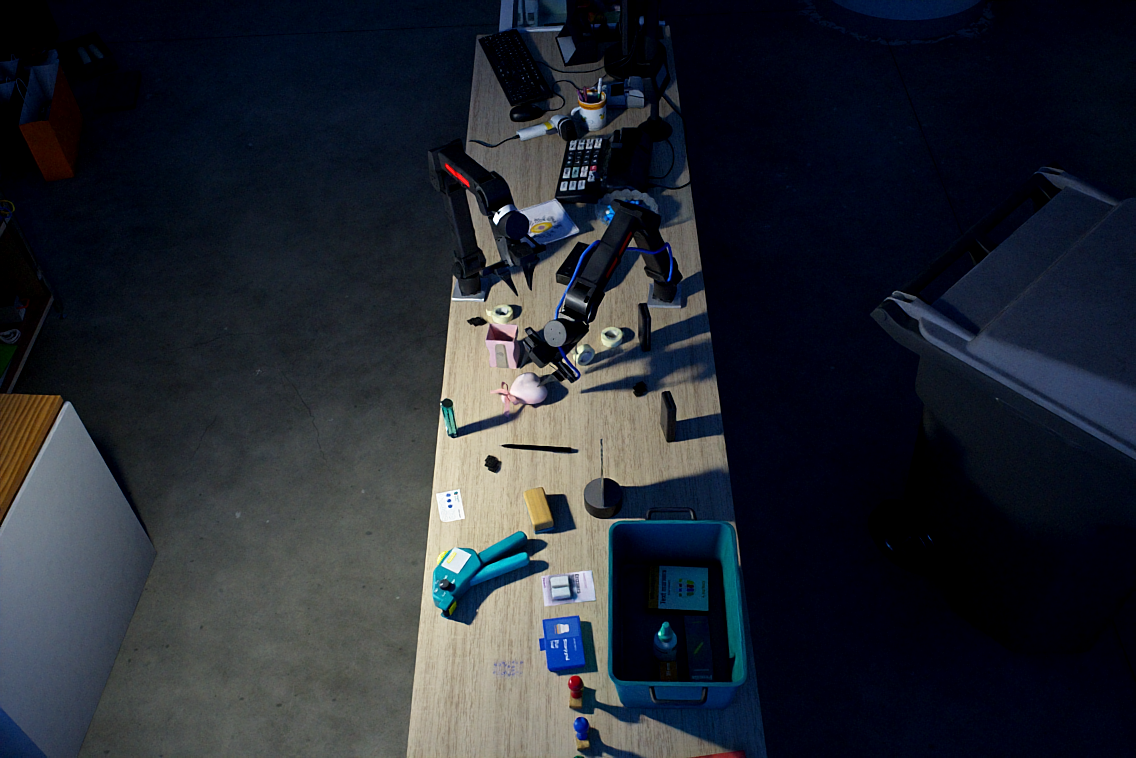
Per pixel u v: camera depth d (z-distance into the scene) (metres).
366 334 4.234
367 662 3.277
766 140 4.949
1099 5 5.581
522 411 2.662
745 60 5.409
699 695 2.053
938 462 2.921
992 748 2.998
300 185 4.907
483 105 3.572
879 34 5.477
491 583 2.336
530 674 2.187
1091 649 3.181
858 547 3.459
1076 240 2.795
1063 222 2.845
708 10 5.755
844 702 3.111
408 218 4.705
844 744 3.028
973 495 2.884
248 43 5.777
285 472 3.790
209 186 4.938
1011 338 2.519
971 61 5.295
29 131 4.837
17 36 5.410
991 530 2.913
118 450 3.899
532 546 2.394
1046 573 2.846
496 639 2.244
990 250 2.817
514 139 3.433
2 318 4.171
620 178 3.129
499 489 2.505
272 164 5.027
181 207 4.844
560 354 2.548
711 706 2.098
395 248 4.574
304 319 4.310
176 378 4.127
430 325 4.249
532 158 3.360
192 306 4.397
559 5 4.745
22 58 5.369
